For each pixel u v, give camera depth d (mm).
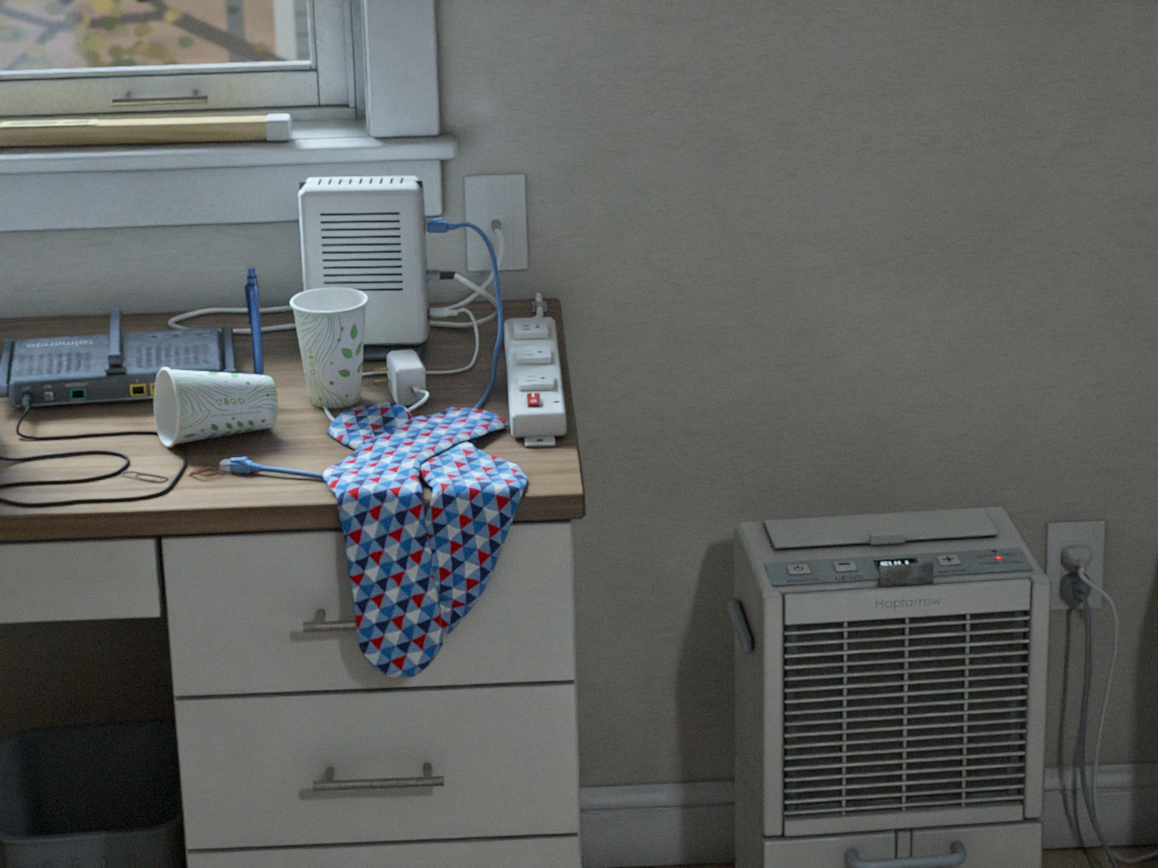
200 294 3426
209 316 3389
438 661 2933
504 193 3394
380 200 3185
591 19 3332
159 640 3579
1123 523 3583
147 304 3427
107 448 3011
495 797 2990
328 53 3418
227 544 2878
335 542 2883
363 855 3006
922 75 3373
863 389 3505
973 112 3391
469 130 3371
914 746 3341
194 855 2998
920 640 3294
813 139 3393
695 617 3601
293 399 3131
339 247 3205
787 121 3384
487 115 3366
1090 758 3695
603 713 3641
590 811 3678
